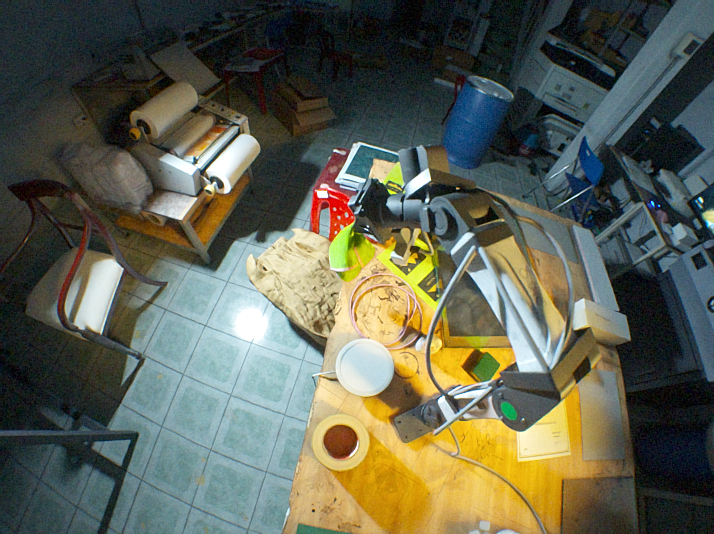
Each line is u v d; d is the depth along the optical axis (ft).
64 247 4.901
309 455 1.779
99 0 4.275
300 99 6.615
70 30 4.034
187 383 4.014
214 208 5.281
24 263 4.524
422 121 8.930
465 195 0.991
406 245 1.564
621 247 5.300
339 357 2.079
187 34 6.176
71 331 2.745
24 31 3.189
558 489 1.722
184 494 3.143
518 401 0.854
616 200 7.670
